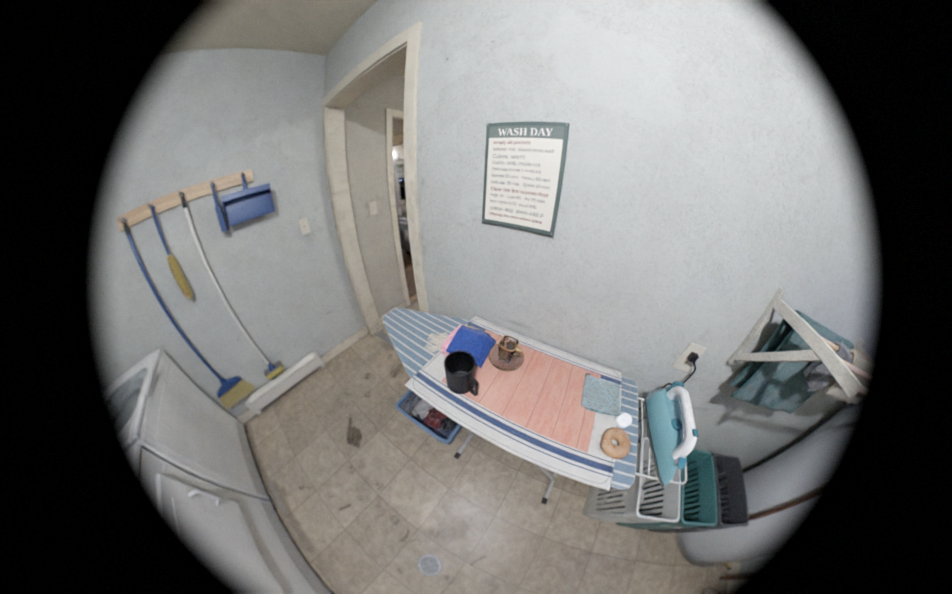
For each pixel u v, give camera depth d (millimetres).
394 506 629
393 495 683
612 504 465
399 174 2789
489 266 680
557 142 396
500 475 855
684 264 354
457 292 824
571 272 537
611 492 545
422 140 586
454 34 341
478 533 556
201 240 436
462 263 739
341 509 526
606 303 515
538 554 440
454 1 267
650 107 252
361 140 1151
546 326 663
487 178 533
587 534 493
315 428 900
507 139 451
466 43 349
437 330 726
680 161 271
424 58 421
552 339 673
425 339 681
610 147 346
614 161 357
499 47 326
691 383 428
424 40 382
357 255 1432
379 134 1254
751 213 204
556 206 473
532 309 664
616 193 387
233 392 626
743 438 303
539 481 812
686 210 307
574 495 710
